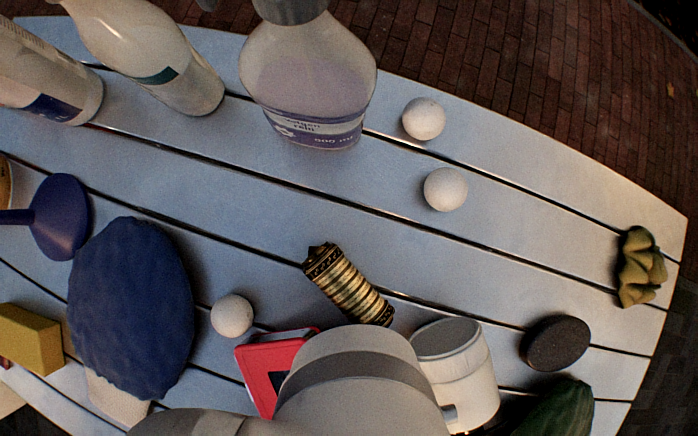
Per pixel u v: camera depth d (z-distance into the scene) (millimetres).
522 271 327
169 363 287
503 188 326
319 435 86
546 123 1049
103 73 320
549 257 327
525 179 326
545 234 326
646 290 299
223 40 322
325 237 324
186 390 325
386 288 326
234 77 322
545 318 327
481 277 326
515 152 325
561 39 1047
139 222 299
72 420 324
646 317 329
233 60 322
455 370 248
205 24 1036
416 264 325
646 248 304
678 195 1058
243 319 289
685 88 1056
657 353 1065
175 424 79
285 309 325
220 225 323
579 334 309
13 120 319
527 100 1049
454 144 325
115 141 321
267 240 324
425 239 325
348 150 324
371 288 296
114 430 324
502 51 1046
